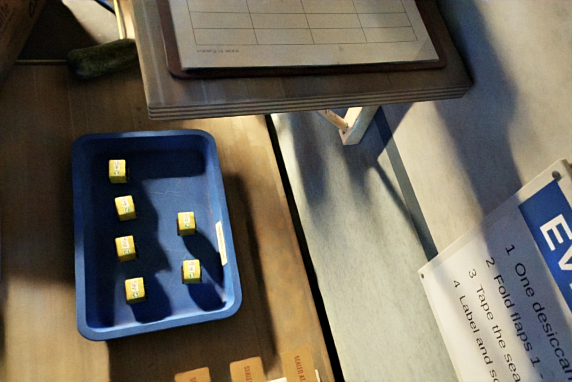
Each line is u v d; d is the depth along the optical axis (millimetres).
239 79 363
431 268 513
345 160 710
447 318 498
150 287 825
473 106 429
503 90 393
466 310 465
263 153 996
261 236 913
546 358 379
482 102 418
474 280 447
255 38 379
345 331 807
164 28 365
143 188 902
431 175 504
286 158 999
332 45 394
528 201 372
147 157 932
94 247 833
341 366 850
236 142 994
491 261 421
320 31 398
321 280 890
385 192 605
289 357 771
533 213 369
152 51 357
